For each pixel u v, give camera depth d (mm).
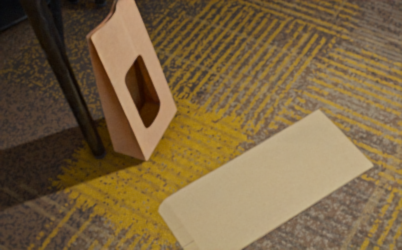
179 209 1050
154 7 1379
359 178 1043
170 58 1274
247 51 1259
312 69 1207
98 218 1060
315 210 1017
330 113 1136
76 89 1028
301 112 1146
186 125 1161
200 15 1343
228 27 1309
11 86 1284
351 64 1203
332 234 986
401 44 1220
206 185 1071
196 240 1009
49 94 1255
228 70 1233
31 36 1373
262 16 1317
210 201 1050
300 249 977
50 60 980
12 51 1351
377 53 1213
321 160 1071
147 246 1015
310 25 1283
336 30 1265
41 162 1150
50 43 957
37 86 1274
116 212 1063
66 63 993
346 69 1197
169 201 1062
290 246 983
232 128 1143
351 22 1274
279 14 1315
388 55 1206
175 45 1295
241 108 1169
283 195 1038
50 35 950
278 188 1048
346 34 1255
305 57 1229
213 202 1048
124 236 1032
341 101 1150
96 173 1119
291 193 1039
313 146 1093
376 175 1043
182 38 1306
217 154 1111
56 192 1104
